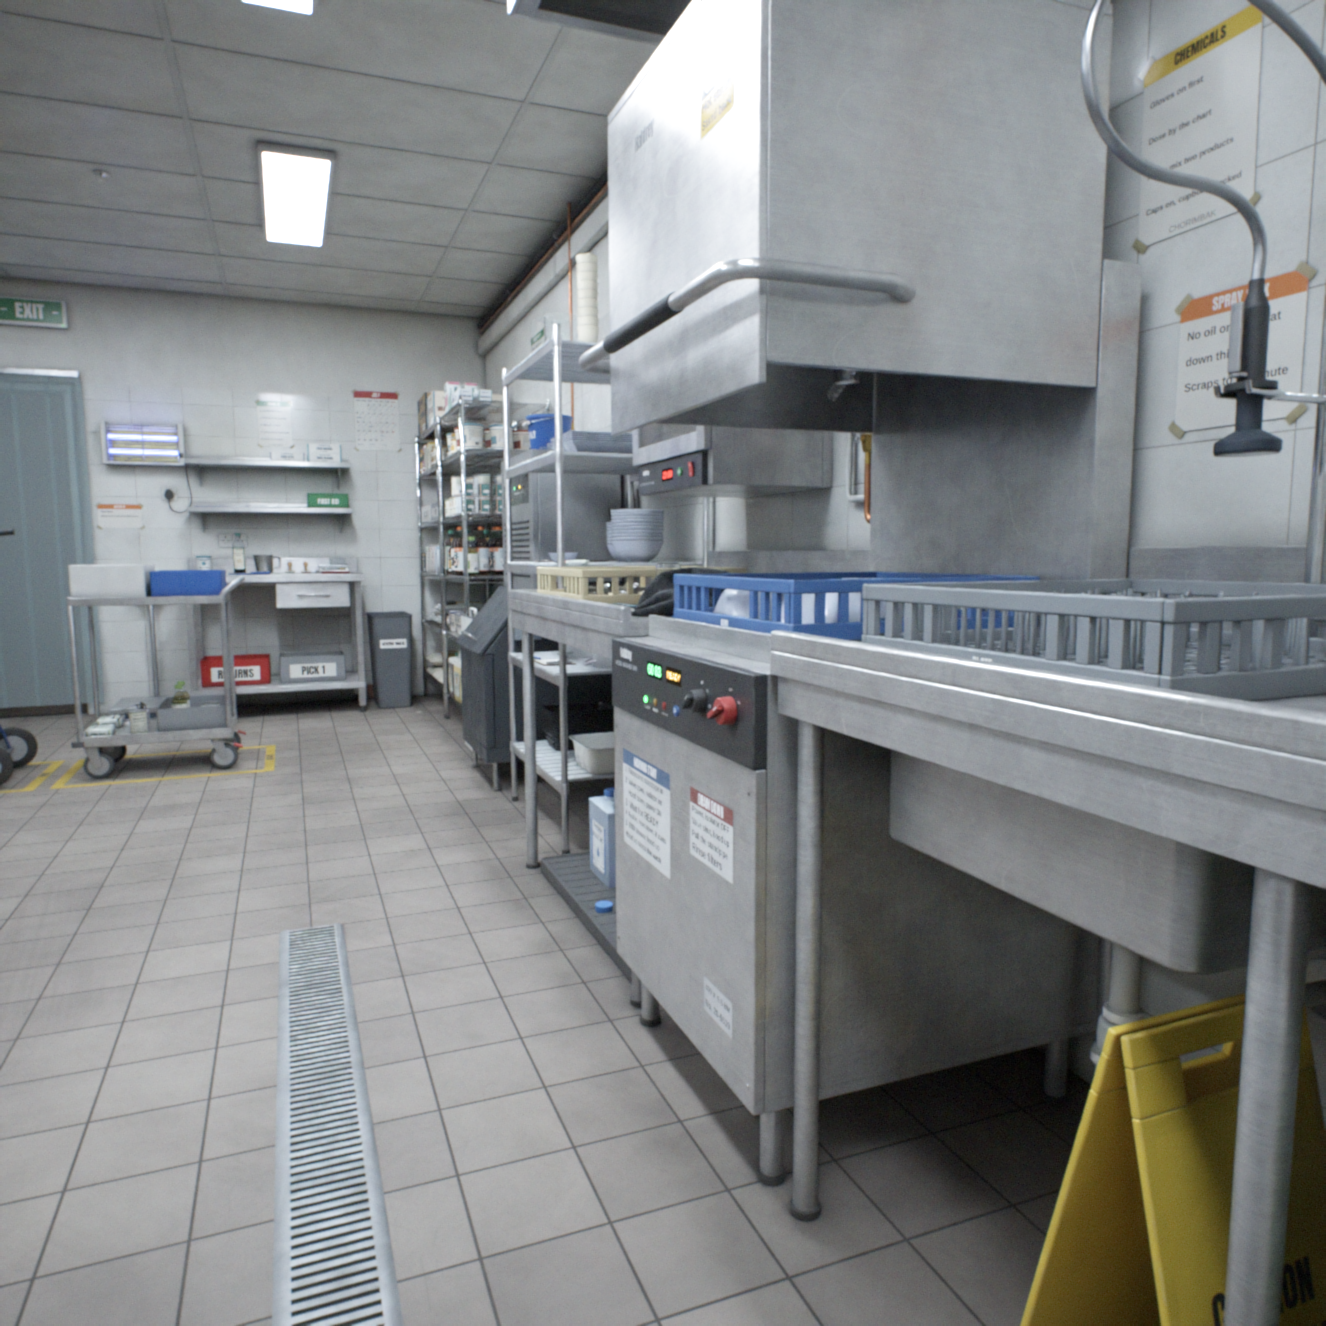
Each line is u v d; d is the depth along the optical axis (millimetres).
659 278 1667
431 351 6660
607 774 3318
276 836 3450
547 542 4034
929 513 1998
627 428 1856
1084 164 1512
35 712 6060
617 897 2055
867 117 1362
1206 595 1357
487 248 5226
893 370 1423
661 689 1740
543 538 4025
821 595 1511
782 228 1332
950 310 1448
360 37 3086
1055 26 1465
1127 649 908
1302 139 1365
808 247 1350
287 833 3486
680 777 1684
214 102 3524
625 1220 1456
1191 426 1550
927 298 1431
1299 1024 726
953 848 1221
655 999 2052
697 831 1622
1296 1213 944
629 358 1827
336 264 5501
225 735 4495
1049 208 1496
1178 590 1399
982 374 1483
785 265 1287
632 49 3168
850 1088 1534
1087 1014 1713
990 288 1471
